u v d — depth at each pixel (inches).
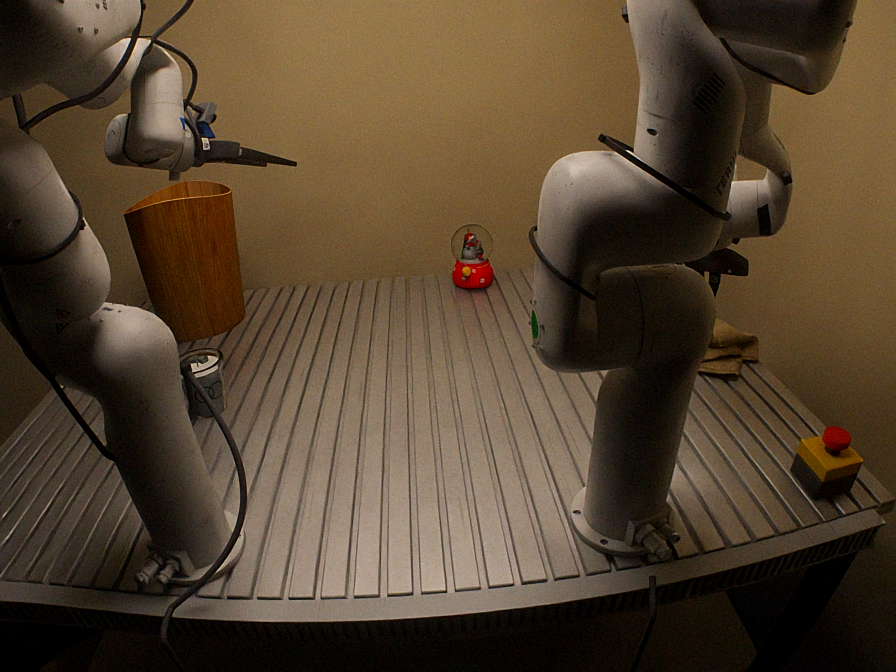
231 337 44.18
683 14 12.74
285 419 33.15
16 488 26.42
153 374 17.93
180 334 43.52
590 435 30.36
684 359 18.45
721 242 29.00
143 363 17.42
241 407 35.38
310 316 47.66
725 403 32.54
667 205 15.11
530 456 29.03
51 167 13.58
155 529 20.49
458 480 27.62
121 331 16.99
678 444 20.88
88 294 15.46
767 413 30.71
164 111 24.29
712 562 21.42
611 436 20.80
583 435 30.43
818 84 15.26
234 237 44.41
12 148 12.04
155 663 35.79
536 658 37.16
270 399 35.30
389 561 22.92
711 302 18.15
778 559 21.41
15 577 20.52
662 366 18.88
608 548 22.33
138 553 22.84
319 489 27.32
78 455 29.67
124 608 19.90
